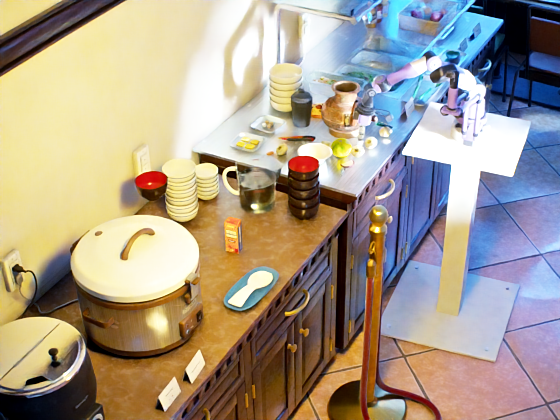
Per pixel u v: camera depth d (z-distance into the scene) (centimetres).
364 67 423.3
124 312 268.8
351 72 422.0
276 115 389.1
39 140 284.4
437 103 390.1
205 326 292.8
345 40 448.9
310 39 438.2
